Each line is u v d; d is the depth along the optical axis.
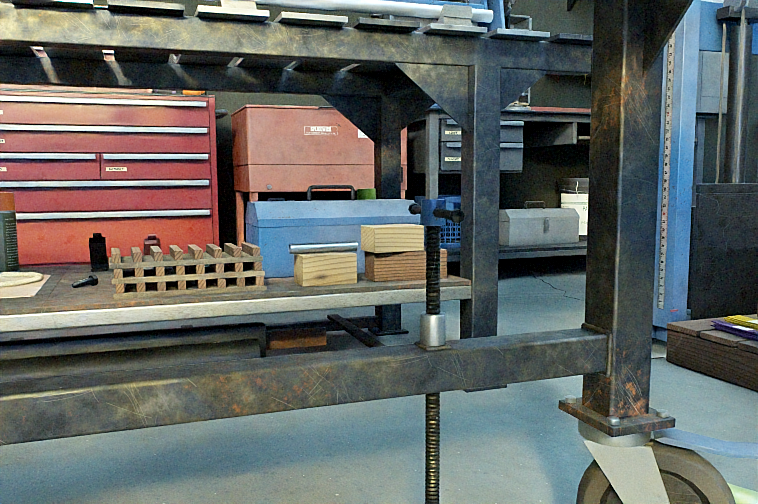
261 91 2.185
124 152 3.114
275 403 0.734
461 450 1.389
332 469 1.302
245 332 1.752
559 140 3.832
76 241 3.083
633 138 0.848
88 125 3.182
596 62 0.878
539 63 1.785
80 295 1.561
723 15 2.114
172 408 0.698
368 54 1.627
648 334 0.888
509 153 3.586
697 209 2.077
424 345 0.806
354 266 1.704
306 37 1.573
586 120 3.725
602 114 0.871
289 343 1.935
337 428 1.516
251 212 1.870
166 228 3.209
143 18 1.452
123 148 3.110
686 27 2.013
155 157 3.130
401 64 1.660
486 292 1.765
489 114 1.715
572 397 0.948
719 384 1.819
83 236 3.091
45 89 3.030
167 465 1.325
